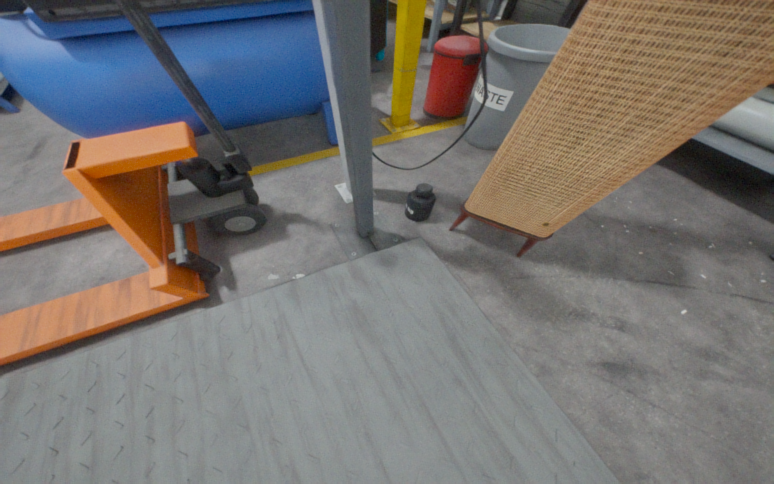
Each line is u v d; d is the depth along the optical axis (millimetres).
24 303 789
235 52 809
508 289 813
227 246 914
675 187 1089
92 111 778
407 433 536
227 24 781
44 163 1194
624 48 347
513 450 519
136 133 610
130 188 675
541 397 573
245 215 837
